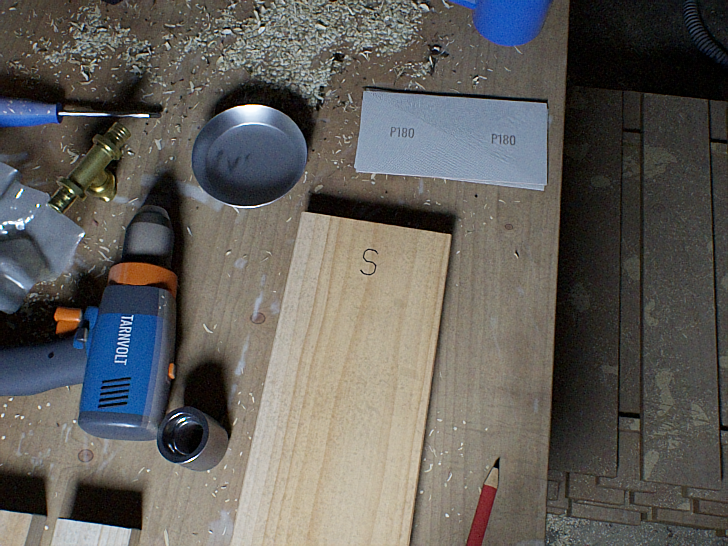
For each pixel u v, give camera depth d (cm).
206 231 71.1
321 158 73.7
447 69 77.3
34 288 69.1
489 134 74.2
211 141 72.9
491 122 74.6
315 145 74.3
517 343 67.2
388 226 68.8
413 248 68.0
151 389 60.2
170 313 63.9
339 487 60.7
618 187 139.6
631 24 186.7
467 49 78.2
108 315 61.9
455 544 61.3
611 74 181.6
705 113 145.1
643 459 122.5
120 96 76.3
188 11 80.0
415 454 61.6
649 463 122.2
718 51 179.7
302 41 78.4
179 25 79.2
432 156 73.3
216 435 60.9
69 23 79.5
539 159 73.2
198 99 76.2
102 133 74.8
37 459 63.8
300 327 65.4
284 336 65.2
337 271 67.3
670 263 134.3
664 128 143.9
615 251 135.1
